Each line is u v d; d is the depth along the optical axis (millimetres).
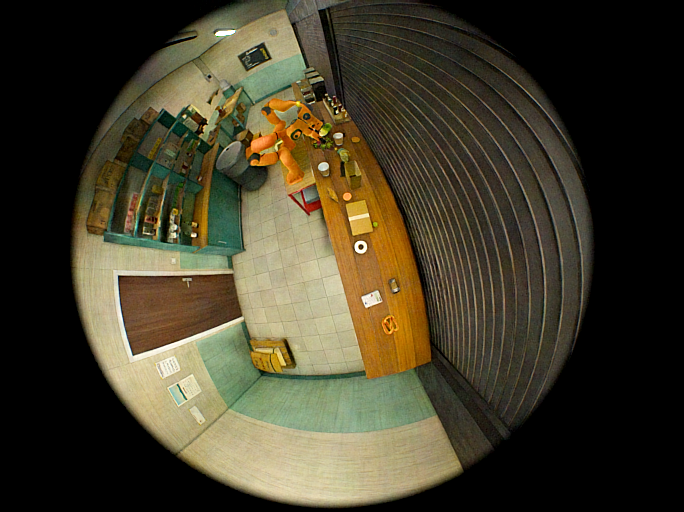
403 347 937
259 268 2262
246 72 1969
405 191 1069
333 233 1163
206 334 1344
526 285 199
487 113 171
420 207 913
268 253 2263
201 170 1815
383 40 263
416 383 1124
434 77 251
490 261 383
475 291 490
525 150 116
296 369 1924
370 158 1194
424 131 533
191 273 1462
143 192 683
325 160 1275
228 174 1850
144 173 746
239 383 1386
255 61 1716
